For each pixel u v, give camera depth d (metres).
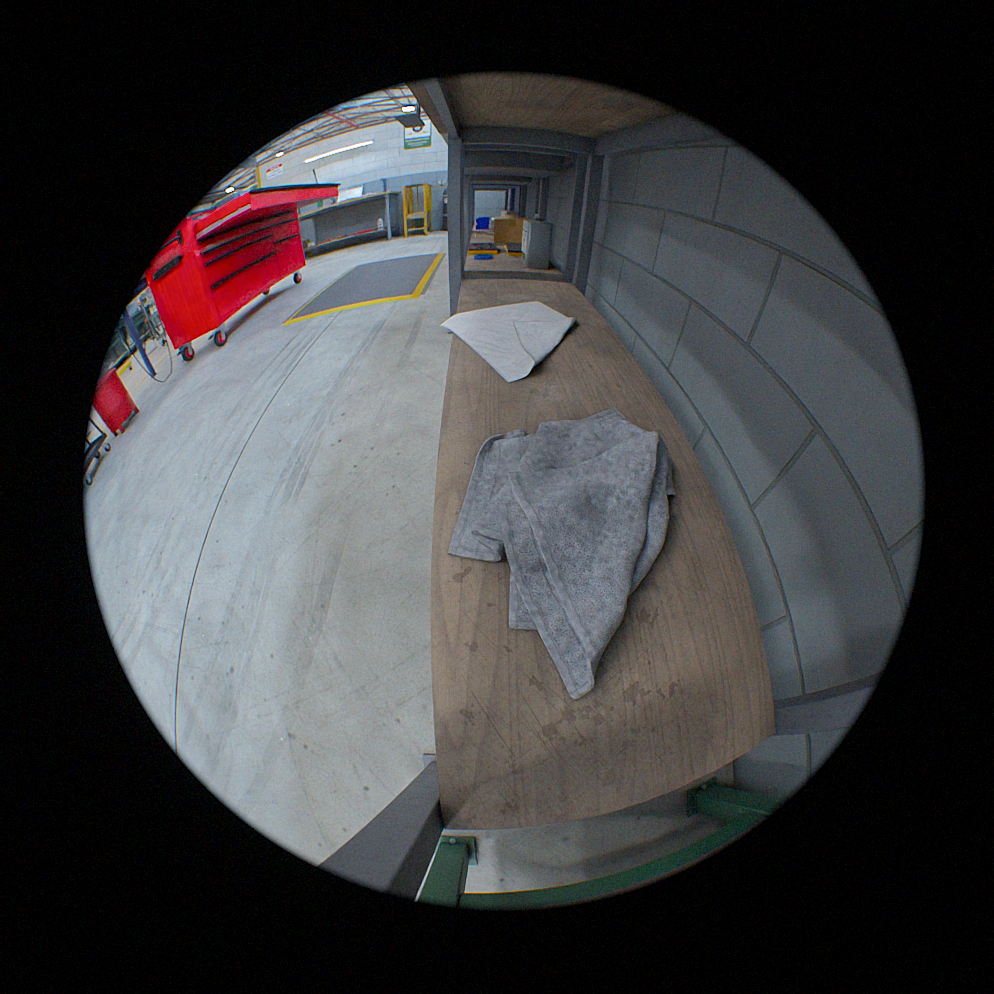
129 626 0.326
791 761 0.179
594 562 0.326
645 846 0.224
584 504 0.355
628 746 0.221
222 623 0.434
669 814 0.263
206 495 0.629
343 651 0.457
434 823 0.149
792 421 0.312
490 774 0.207
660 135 0.251
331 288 1.726
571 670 0.274
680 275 0.510
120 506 0.550
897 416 0.121
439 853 0.209
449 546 0.353
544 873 0.207
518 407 0.508
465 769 0.210
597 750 0.222
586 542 0.335
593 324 0.750
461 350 0.620
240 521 0.592
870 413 0.163
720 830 0.141
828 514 0.249
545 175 0.991
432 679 0.268
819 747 0.144
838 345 0.190
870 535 0.172
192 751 0.220
